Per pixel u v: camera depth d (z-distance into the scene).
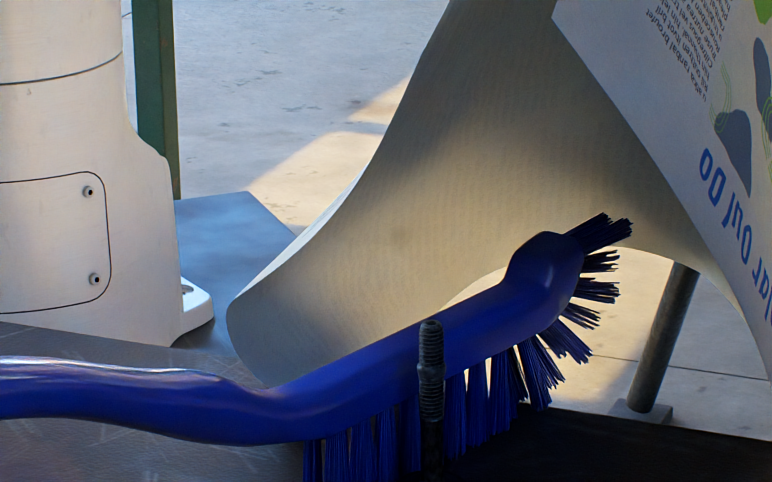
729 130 0.528
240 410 0.474
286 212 3.397
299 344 0.600
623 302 3.031
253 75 4.124
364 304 0.630
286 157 3.655
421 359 0.508
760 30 0.553
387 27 4.443
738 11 0.539
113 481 0.538
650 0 0.501
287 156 3.660
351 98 3.973
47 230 0.971
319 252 0.601
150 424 0.454
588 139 0.650
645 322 2.962
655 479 0.535
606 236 0.578
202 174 3.576
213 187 3.514
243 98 3.982
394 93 4.000
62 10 0.948
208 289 1.106
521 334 0.553
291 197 3.464
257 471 0.542
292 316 0.600
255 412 0.479
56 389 0.430
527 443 0.555
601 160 0.657
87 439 0.560
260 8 4.603
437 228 0.644
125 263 1.004
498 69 0.610
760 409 2.695
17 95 0.950
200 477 0.539
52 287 0.977
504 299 0.551
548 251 0.562
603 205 0.670
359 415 0.509
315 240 0.593
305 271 0.601
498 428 0.559
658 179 0.659
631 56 0.490
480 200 0.650
